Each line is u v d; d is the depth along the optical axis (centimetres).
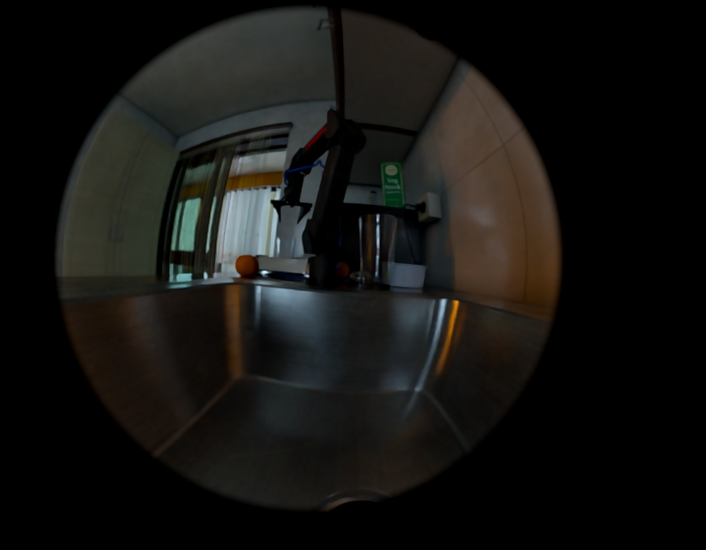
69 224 31.4
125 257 84.0
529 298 10.6
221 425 12.4
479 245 24.9
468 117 19.0
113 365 5.5
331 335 24.1
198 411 13.0
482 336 12.5
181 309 14.9
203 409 13.9
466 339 15.4
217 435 10.6
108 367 5.0
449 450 6.2
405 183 69.0
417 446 8.9
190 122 121.5
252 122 121.2
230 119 126.6
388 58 19.9
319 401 20.0
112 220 68.4
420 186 53.8
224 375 20.5
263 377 24.6
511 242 15.5
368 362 22.6
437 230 43.7
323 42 50.8
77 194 33.4
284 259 50.9
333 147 33.1
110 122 37.2
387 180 59.5
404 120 42.2
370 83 30.5
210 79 74.0
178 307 14.5
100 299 6.0
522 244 12.9
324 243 38.1
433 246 46.2
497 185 17.4
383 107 39.1
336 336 23.9
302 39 48.8
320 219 36.3
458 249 32.9
